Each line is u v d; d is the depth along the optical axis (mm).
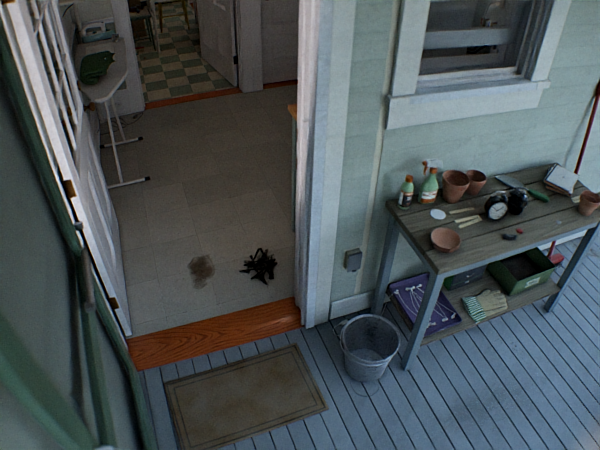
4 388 783
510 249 1894
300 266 2400
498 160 2233
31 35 1389
